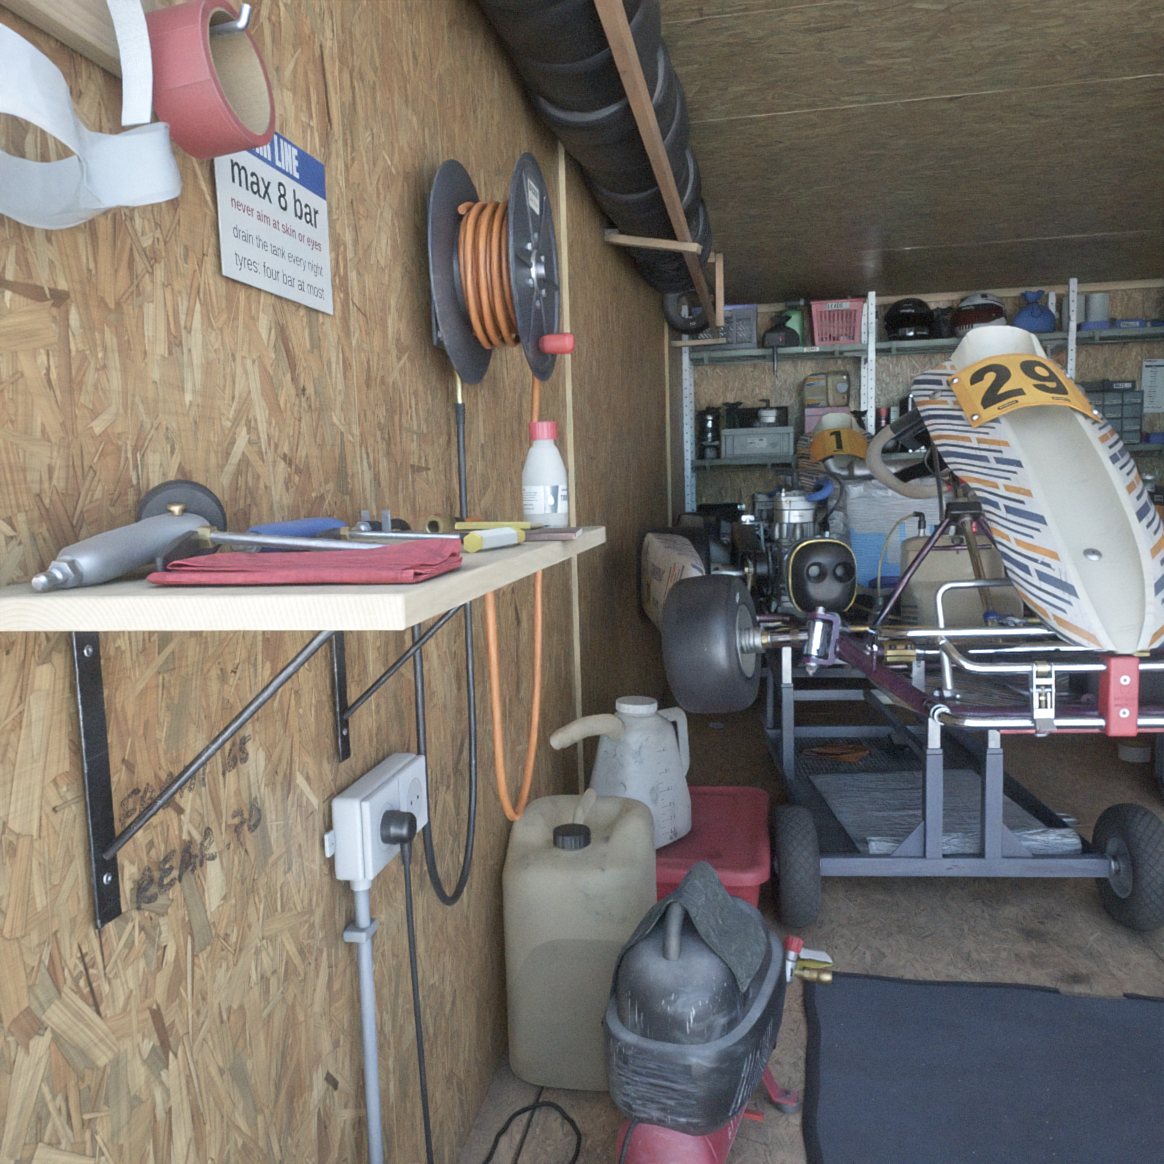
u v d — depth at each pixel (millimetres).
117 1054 680
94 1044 657
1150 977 1875
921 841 2104
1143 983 1854
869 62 2416
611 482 2903
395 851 1066
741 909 1391
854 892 2286
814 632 1744
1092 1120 1467
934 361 5661
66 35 619
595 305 2651
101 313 671
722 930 1314
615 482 2984
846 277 5071
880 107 2712
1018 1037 1683
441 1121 1355
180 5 652
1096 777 3071
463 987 1461
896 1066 1611
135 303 708
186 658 765
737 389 5877
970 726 1377
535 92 1863
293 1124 932
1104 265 4998
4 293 586
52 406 624
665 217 2595
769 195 3534
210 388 803
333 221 1040
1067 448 1603
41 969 610
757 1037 1274
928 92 2621
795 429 5845
